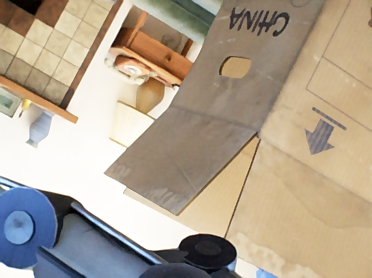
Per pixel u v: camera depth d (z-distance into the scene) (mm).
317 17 1149
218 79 1305
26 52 4372
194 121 1294
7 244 181
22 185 191
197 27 1701
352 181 1202
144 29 5039
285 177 1152
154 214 5204
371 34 1181
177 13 1682
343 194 1196
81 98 4644
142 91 4857
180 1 1672
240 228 1111
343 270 1186
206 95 1313
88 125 4989
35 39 4381
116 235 181
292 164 1159
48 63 4420
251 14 1310
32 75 4398
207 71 1348
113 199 5099
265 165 1138
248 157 1476
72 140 4966
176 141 1279
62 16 4416
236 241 1107
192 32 1716
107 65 4724
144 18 4599
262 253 1124
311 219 1166
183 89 1392
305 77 1152
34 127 4433
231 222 1106
